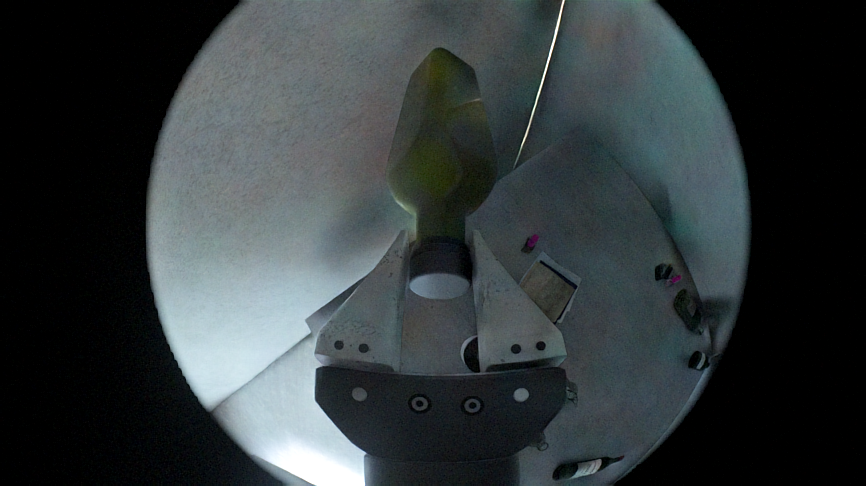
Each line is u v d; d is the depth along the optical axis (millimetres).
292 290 837
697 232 637
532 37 669
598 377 564
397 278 134
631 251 700
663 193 747
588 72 734
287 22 237
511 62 725
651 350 573
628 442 430
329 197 661
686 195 633
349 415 72
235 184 391
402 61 485
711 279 600
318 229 721
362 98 498
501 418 74
